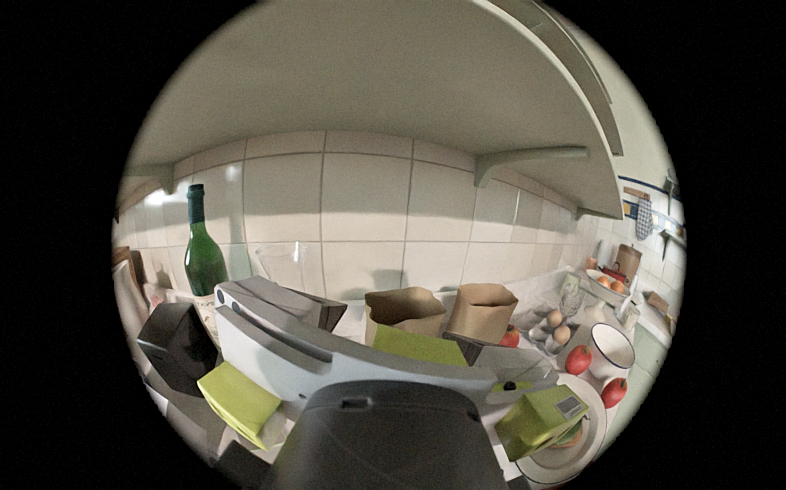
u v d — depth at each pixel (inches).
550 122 3.89
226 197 7.84
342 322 12.04
